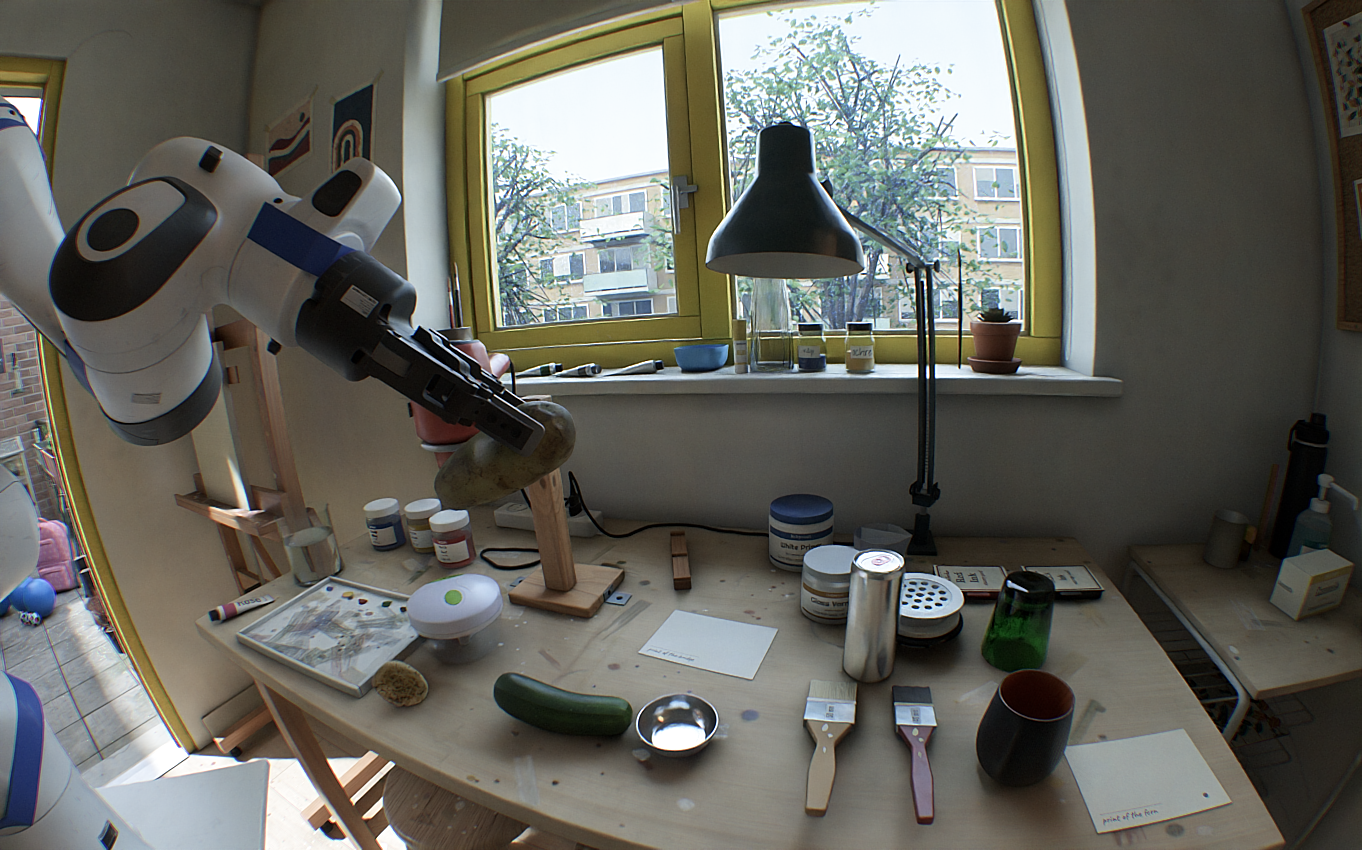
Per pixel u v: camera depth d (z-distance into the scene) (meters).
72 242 0.138
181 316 0.206
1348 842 0.243
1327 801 0.317
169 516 1.052
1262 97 0.479
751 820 0.353
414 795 0.627
